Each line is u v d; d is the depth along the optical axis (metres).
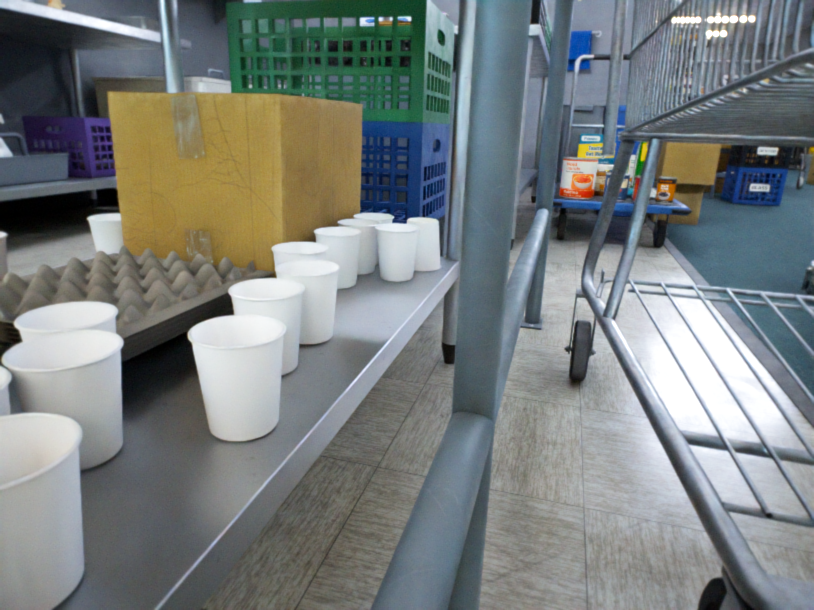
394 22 1.196
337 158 0.998
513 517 0.748
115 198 3.446
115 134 0.892
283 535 0.702
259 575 0.639
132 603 0.311
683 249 2.536
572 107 3.145
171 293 0.702
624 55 3.040
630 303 1.705
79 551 0.319
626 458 0.891
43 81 2.901
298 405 0.536
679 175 3.137
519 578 0.646
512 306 0.611
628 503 0.783
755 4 10.419
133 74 3.484
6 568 0.280
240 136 0.821
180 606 0.329
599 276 2.015
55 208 3.046
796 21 0.344
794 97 0.455
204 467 0.436
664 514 0.762
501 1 0.303
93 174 2.467
